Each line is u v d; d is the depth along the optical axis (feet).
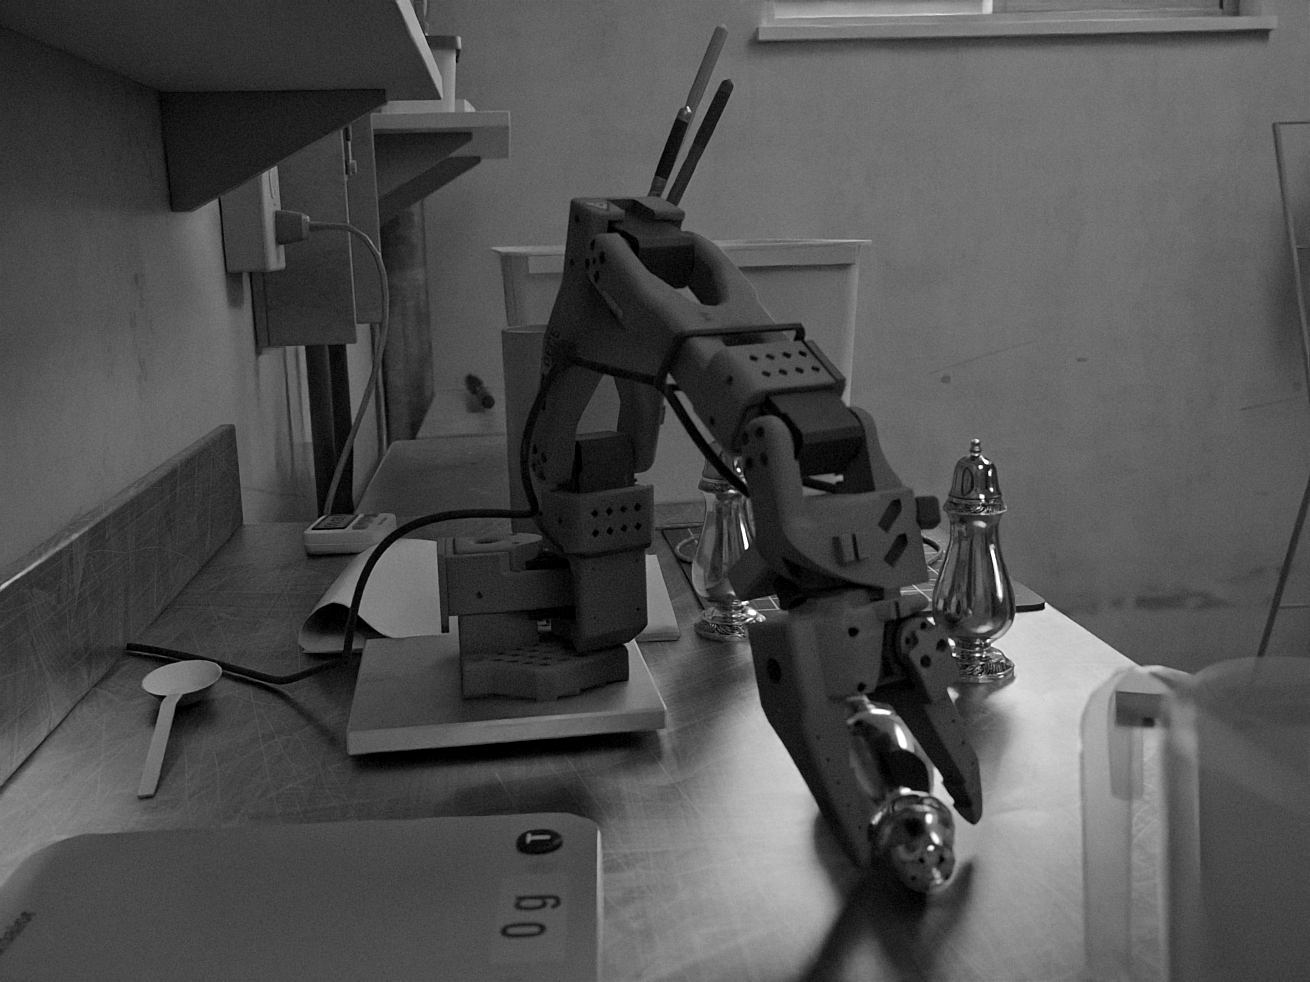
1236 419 9.459
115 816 1.966
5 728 2.103
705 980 1.490
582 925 1.498
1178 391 9.378
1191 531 9.579
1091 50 8.883
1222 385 9.403
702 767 2.076
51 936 1.513
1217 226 9.190
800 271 4.424
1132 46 8.906
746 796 1.966
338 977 1.409
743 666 2.547
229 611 3.034
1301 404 9.489
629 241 1.988
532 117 8.592
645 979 1.496
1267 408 9.468
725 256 2.012
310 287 4.539
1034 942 1.551
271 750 2.199
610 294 1.948
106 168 2.961
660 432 4.486
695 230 8.830
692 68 8.640
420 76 3.236
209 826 1.922
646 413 2.224
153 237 3.320
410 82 3.356
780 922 1.609
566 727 2.167
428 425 6.645
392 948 1.462
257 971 1.426
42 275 2.522
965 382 9.208
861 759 1.804
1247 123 9.081
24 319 2.417
